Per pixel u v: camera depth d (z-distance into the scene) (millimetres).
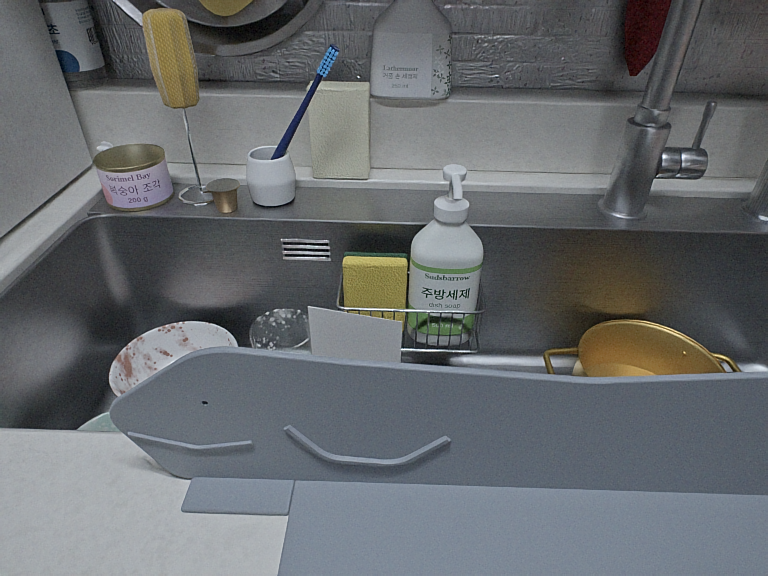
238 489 294
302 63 658
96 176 640
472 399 255
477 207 612
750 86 661
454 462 285
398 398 256
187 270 623
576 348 626
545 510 286
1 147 502
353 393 255
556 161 662
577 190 647
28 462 310
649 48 615
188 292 643
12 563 262
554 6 613
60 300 535
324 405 261
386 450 281
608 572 260
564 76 659
